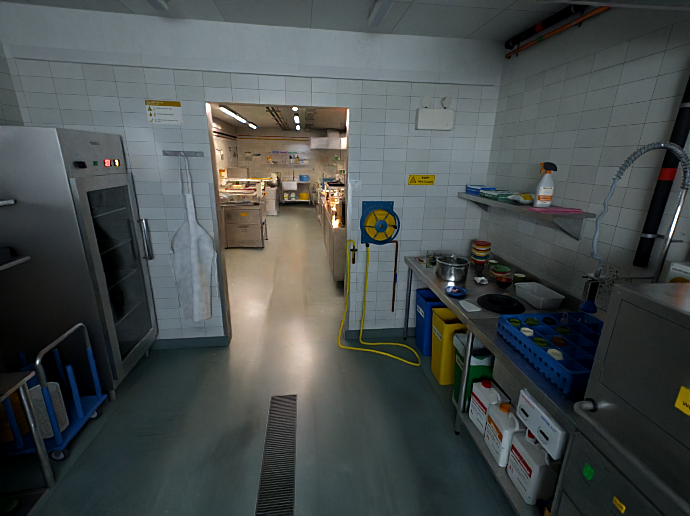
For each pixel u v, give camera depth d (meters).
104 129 2.526
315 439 2.145
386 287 3.205
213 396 2.506
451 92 2.757
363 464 1.980
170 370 2.796
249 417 2.313
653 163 1.594
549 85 2.239
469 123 2.849
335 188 5.276
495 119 2.858
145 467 1.944
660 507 0.900
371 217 2.812
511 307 2.021
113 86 2.454
